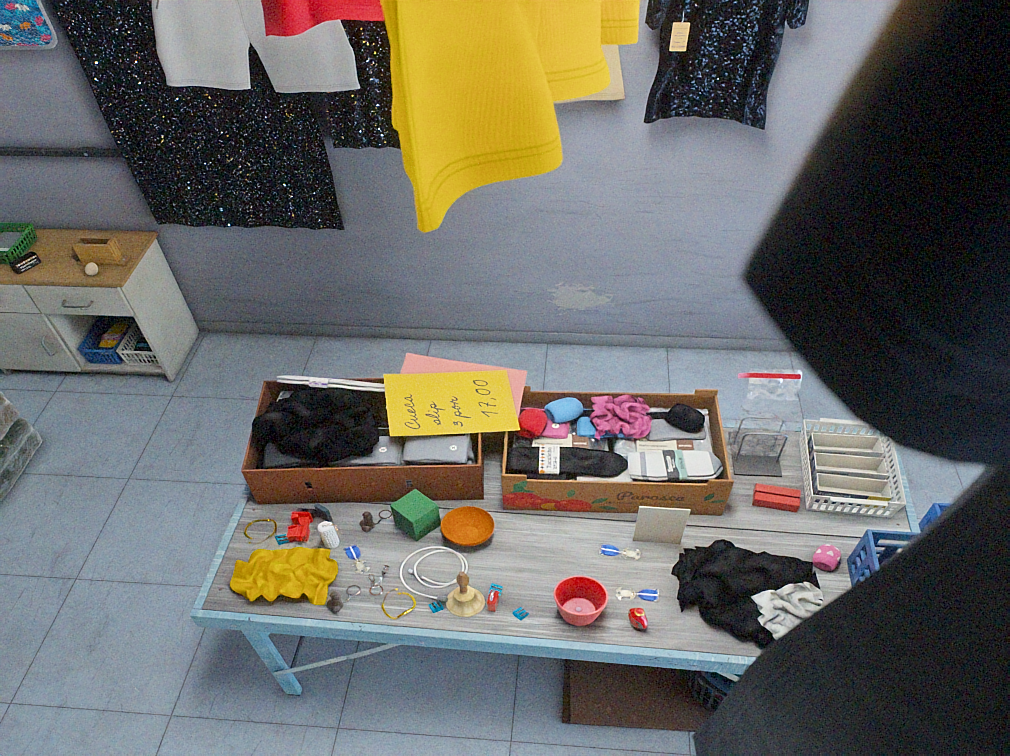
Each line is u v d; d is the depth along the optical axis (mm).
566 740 2316
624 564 1988
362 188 2916
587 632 1867
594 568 1983
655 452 2061
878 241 94
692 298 3204
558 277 3176
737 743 347
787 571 1893
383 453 2071
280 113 2645
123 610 2654
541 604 1920
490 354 3440
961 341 99
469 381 2169
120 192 3025
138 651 2551
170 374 3362
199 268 3303
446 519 2050
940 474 2924
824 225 99
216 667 2506
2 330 3191
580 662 2462
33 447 3104
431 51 472
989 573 195
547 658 2490
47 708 2433
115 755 2330
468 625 1889
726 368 3334
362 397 2114
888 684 233
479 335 3468
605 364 3374
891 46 85
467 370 2196
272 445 2104
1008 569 189
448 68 486
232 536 2088
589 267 3122
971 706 207
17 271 2978
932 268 92
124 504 2954
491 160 540
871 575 239
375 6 1211
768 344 3363
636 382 3296
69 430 3218
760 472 2160
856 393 111
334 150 2799
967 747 213
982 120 79
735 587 1885
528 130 527
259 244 3172
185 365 3457
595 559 2000
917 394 108
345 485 2078
